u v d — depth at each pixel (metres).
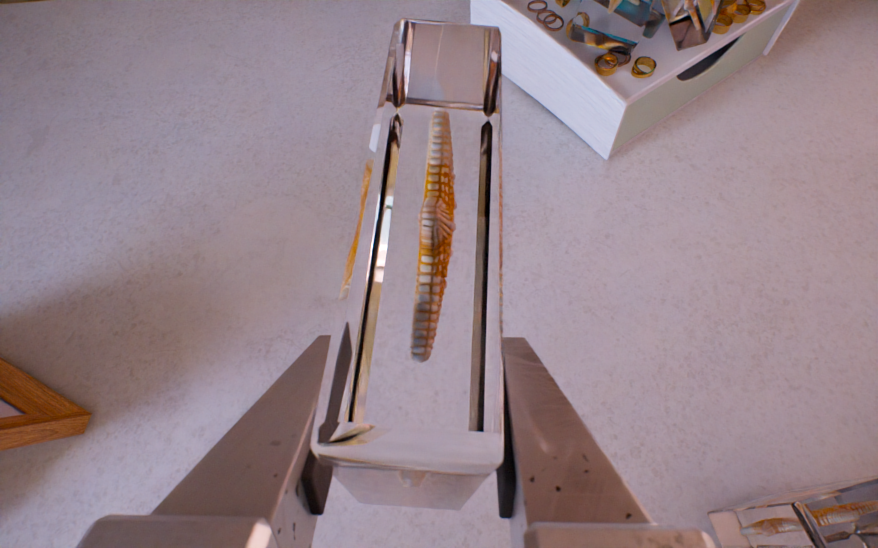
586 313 0.411
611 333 0.401
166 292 0.446
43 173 0.530
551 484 0.064
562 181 0.484
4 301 0.451
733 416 0.363
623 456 0.354
